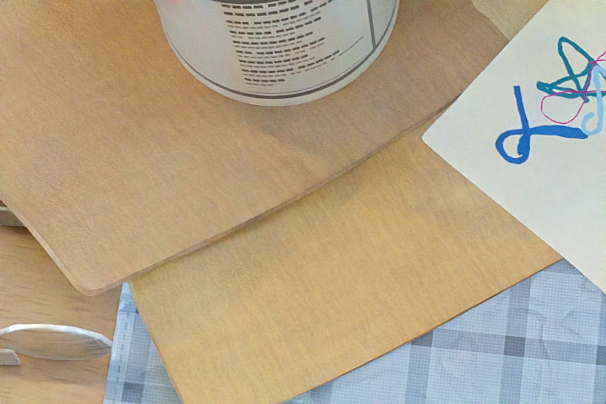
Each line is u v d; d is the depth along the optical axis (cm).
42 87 67.6
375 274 66.3
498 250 66.5
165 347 64.0
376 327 65.6
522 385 65.1
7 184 63.6
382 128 67.5
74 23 69.5
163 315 64.4
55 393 65.6
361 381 65.3
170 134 66.4
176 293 64.9
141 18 69.5
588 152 67.7
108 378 65.6
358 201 67.3
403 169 67.7
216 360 64.4
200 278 65.4
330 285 66.1
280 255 66.4
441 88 68.3
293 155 66.5
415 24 69.3
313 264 66.4
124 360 65.8
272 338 65.1
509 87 68.6
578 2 69.4
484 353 65.5
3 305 66.9
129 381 65.5
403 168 67.7
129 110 66.9
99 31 69.3
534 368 65.3
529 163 67.6
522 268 66.2
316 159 66.5
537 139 68.0
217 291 65.4
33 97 67.2
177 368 63.9
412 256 66.5
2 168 64.3
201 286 65.3
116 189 64.0
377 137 67.3
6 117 66.4
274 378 64.6
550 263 66.3
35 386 65.8
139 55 68.7
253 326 65.2
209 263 65.7
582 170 67.5
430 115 68.0
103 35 69.2
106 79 67.9
